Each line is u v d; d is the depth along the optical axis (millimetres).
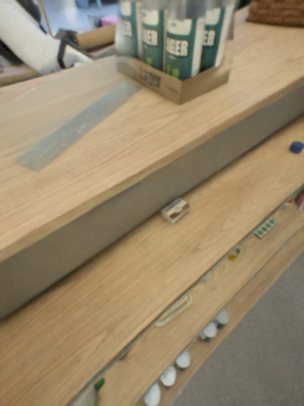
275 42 665
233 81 534
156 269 737
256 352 1373
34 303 681
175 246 787
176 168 787
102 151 386
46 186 338
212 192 937
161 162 383
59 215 307
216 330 1220
